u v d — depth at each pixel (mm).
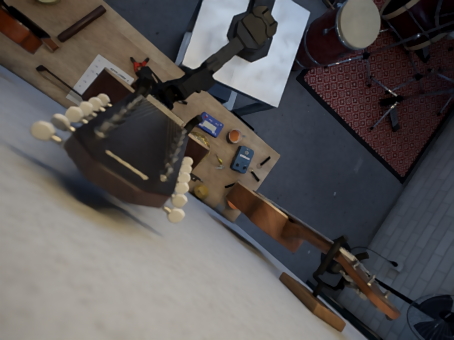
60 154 306
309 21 2390
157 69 1201
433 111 2924
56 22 1076
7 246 110
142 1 1954
